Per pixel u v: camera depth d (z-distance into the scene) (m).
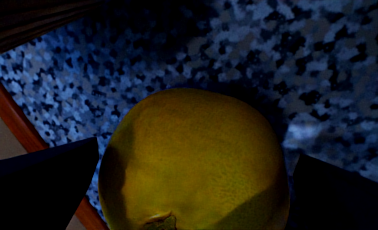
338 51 0.121
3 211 0.071
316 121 0.136
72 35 0.156
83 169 0.107
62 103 0.179
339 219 0.086
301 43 0.124
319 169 0.095
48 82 0.175
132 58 0.151
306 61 0.126
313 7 0.117
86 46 0.156
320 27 0.119
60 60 0.165
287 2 0.119
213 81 0.143
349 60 0.121
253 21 0.126
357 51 0.119
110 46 0.152
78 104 0.175
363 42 0.117
